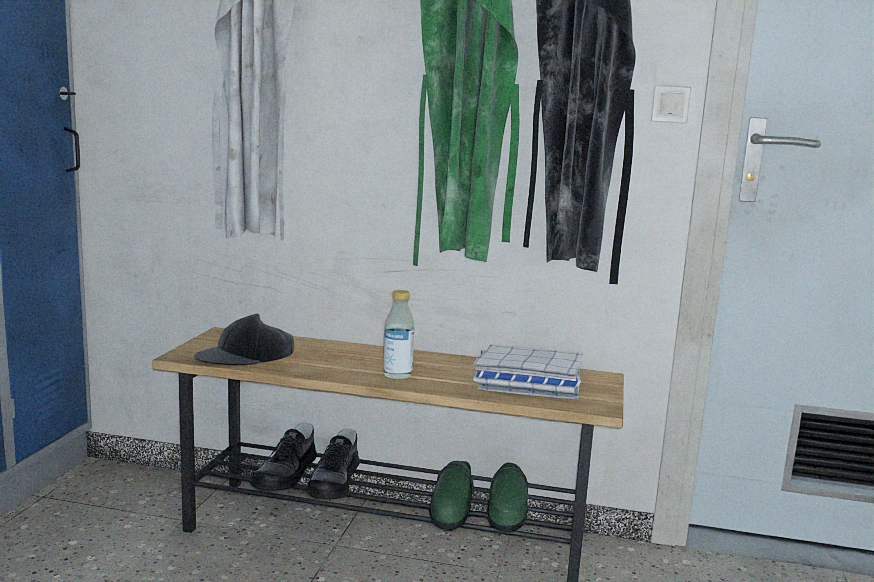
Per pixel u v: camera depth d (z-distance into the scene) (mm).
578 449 2134
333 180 2116
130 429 2416
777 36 1922
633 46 1807
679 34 1866
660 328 2020
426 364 2049
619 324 2040
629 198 1968
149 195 2237
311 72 2066
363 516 2198
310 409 2275
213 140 2082
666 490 2095
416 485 2247
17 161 2013
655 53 1885
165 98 2165
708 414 2152
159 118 2181
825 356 2057
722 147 1888
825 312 2034
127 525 2094
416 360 2063
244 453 2222
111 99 2199
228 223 2068
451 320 2131
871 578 2026
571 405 1812
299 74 2074
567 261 2033
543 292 2063
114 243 2292
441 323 2139
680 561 2058
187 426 2005
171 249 2258
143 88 2172
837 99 1924
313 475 2032
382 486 2080
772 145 1976
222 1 1974
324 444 2290
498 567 1991
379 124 2058
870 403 2059
